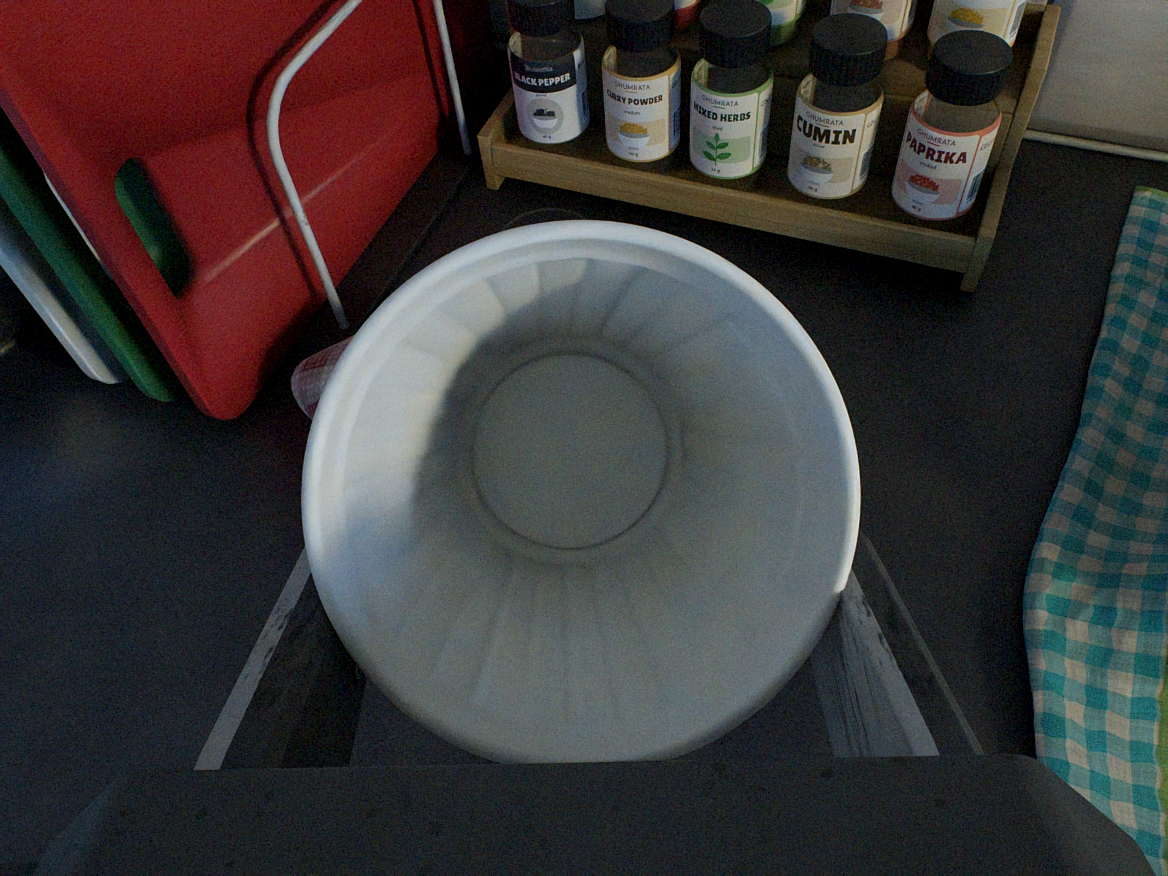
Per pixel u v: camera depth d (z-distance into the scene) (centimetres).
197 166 43.3
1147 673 38.9
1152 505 44.0
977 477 46.2
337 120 52.0
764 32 48.4
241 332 49.4
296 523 48.0
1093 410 46.5
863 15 48.0
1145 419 46.9
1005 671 40.6
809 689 40.9
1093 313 51.4
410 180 60.8
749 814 9.0
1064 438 47.0
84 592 46.7
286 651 13.0
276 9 45.3
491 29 65.2
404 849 8.8
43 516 49.5
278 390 53.1
